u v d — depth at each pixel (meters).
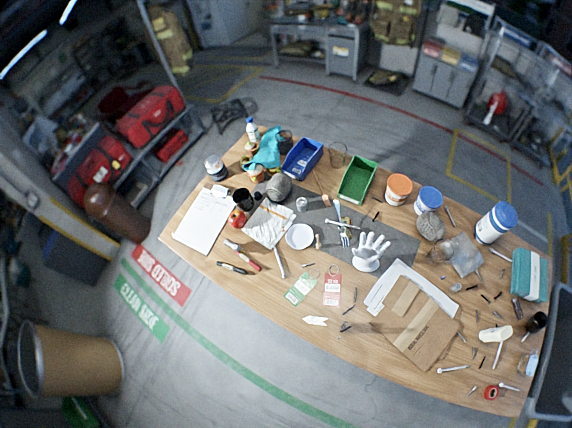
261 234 0.895
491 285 0.766
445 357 0.668
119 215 1.489
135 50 3.821
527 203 1.908
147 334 1.490
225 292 1.655
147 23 1.136
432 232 0.870
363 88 2.745
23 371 0.442
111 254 1.753
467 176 2.059
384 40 2.149
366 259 0.746
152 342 1.463
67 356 0.799
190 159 2.289
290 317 0.762
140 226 1.763
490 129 2.231
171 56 1.571
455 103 2.474
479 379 0.613
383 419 1.217
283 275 0.810
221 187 0.986
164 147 2.106
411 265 0.823
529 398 0.646
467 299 0.752
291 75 2.975
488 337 0.616
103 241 1.618
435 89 2.473
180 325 1.537
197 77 3.286
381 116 2.458
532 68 1.659
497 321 0.701
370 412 1.249
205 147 2.355
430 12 1.893
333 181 0.997
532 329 0.619
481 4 1.376
